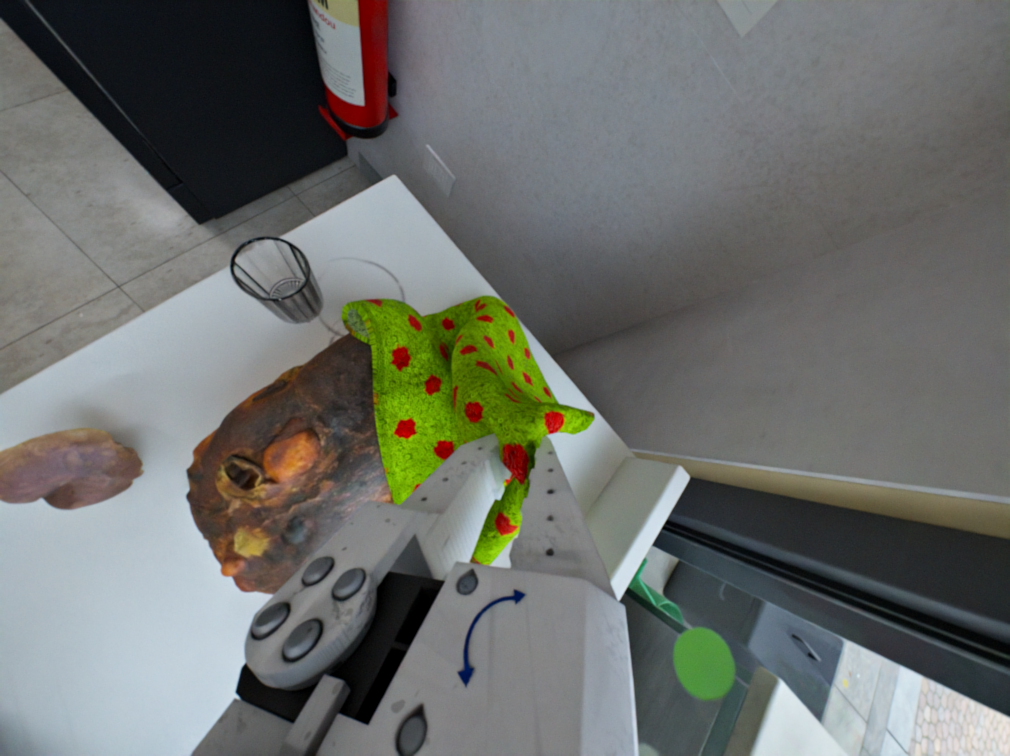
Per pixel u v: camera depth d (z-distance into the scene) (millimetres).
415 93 757
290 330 249
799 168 396
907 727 1900
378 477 170
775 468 251
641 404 465
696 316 568
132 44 577
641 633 560
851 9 297
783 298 423
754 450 276
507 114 627
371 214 286
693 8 366
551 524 76
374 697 50
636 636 562
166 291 952
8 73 894
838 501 229
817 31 319
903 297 290
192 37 628
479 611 53
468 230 992
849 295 341
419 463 177
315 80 876
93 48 547
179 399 218
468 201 896
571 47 476
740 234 490
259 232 1065
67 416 197
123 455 187
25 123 892
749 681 421
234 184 953
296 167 1067
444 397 192
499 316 253
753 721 390
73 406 199
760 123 393
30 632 178
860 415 235
